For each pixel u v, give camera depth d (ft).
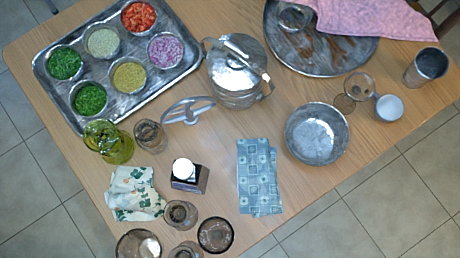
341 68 3.724
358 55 3.747
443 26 4.639
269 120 3.641
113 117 3.647
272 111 3.656
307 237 5.855
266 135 3.617
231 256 3.428
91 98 3.606
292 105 3.666
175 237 3.458
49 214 5.925
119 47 3.715
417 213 5.912
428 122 6.158
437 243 5.835
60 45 3.623
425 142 6.103
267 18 3.816
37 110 3.664
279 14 3.808
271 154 3.576
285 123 3.636
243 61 3.043
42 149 6.100
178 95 3.686
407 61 3.739
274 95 3.684
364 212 5.917
